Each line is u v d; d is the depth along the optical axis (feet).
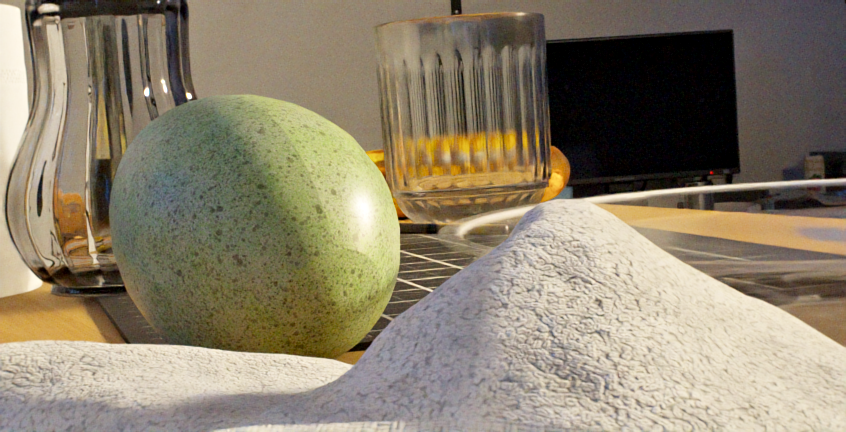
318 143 1.062
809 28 12.938
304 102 11.258
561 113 11.331
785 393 0.611
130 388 0.718
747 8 12.696
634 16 12.291
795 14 12.878
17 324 1.512
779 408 0.595
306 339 1.042
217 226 1.022
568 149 11.356
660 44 11.431
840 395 0.621
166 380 0.736
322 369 0.792
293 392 0.750
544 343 0.601
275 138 1.052
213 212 1.025
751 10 12.711
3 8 1.786
